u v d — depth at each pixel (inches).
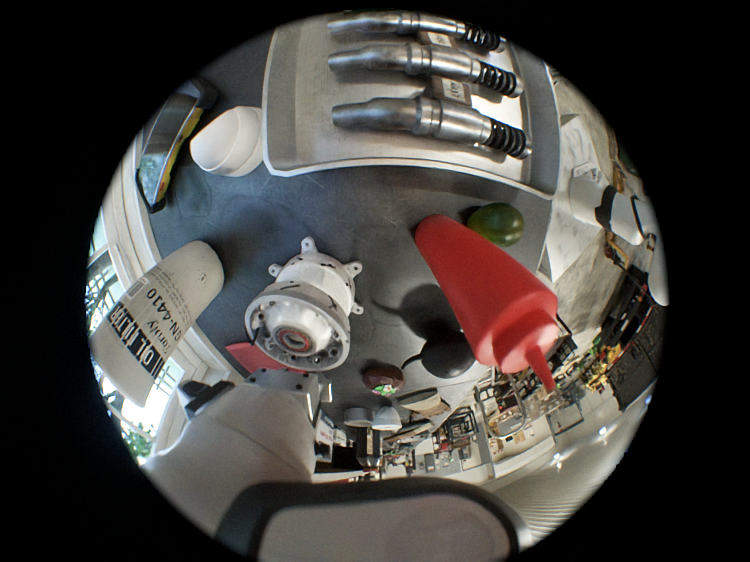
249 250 7.73
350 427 28.55
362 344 12.19
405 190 6.46
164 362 3.55
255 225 6.97
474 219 6.20
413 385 16.47
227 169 4.00
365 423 21.47
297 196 6.40
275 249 7.85
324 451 3.38
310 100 3.58
